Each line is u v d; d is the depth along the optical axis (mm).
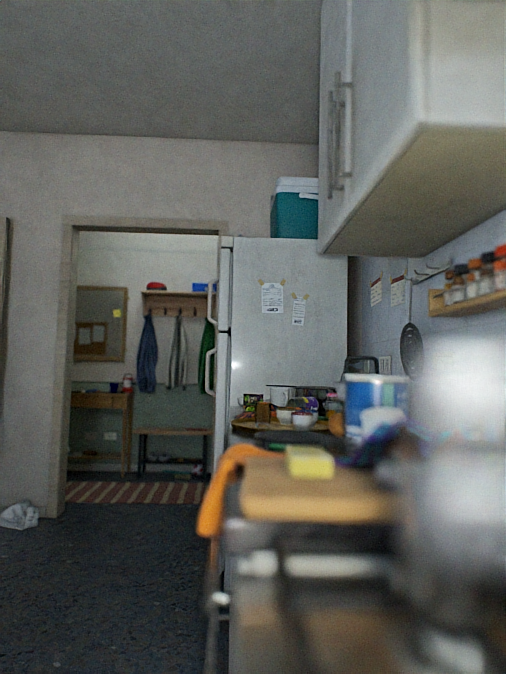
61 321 3272
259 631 389
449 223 1131
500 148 750
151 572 2362
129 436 4604
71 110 3077
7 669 1588
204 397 4706
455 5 690
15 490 3183
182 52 2483
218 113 3071
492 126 684
